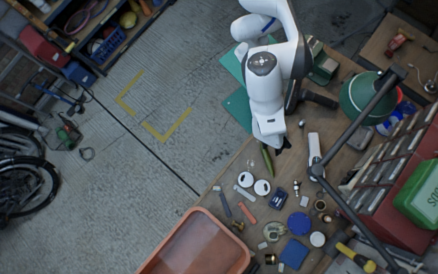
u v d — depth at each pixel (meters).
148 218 2.084
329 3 2.342
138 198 2.143
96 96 2.490
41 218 2.243
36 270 2.114
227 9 2.507
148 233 2.051
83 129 2.415
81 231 2.147
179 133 2.239
